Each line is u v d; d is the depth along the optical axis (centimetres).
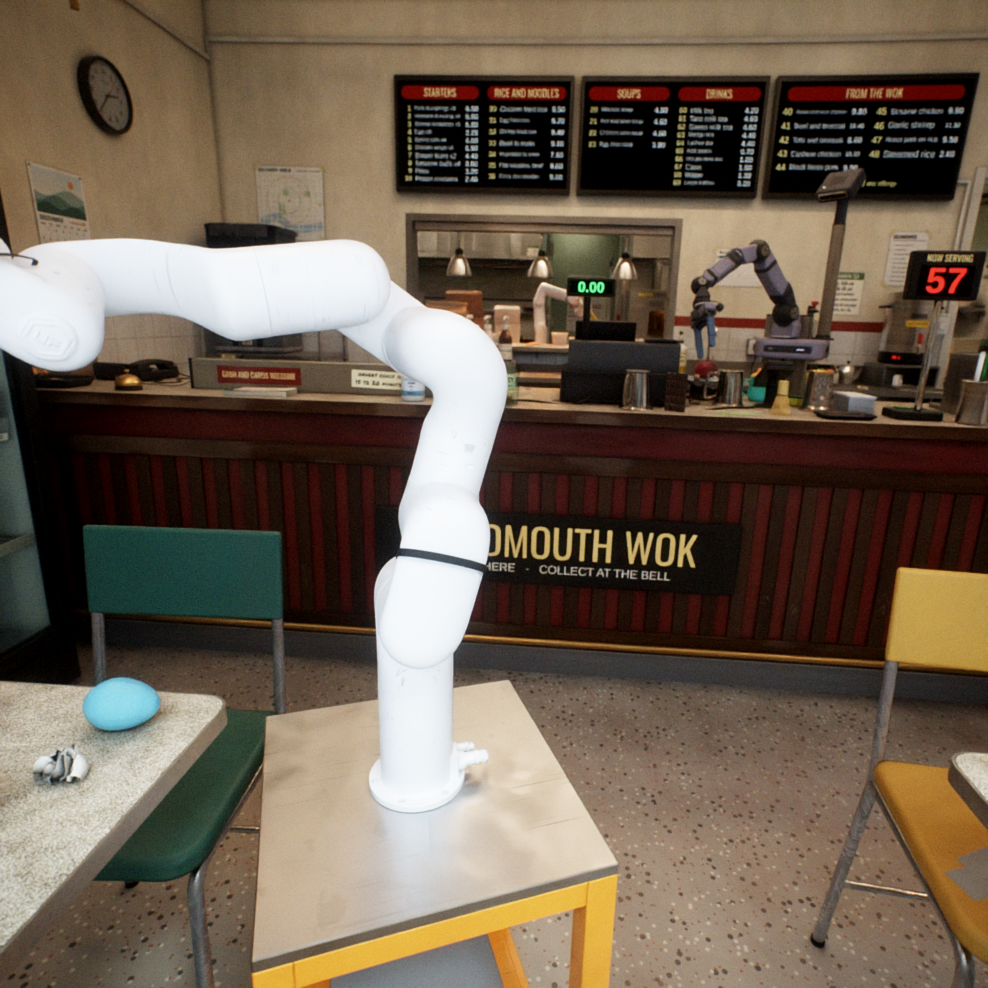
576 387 220.6
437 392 71.0
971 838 101.1
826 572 214.7
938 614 113.1
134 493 228.8
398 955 69.5
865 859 158.6
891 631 114.9
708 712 215.8
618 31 370.5
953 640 113.4
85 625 247.7
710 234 393.8
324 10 380.1
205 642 245.4
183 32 367.4
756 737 203.5
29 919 54.6
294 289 61.8
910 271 196.3
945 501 206.4
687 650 221.2
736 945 135.8
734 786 181.7
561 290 477.1
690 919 141.2
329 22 381.5
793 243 391.3
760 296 400.5
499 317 481.3
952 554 209.7
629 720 210.3
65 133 288.1
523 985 112.2
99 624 125.9
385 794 84.4
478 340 68.3
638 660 232.7
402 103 383.3
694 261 398.5
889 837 165.7
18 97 264.8
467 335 67.6
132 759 73.2
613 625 226.8
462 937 71.6
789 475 207.2
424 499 69.9
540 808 84.1
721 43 366.9
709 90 368.6
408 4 375.7
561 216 397.9
